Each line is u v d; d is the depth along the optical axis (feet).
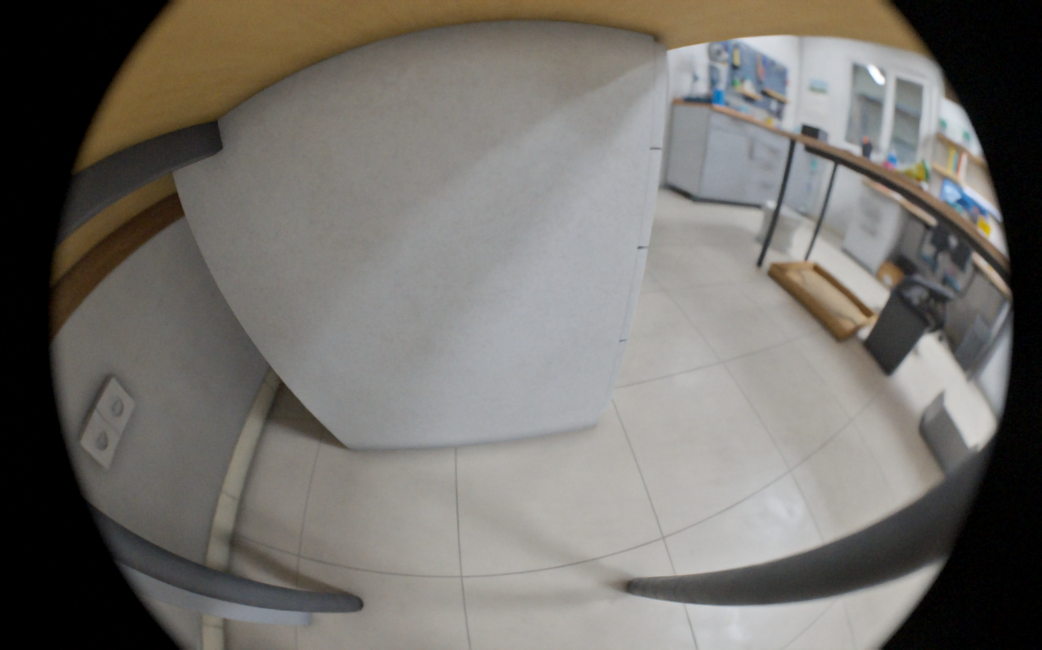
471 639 0.911
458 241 1.006
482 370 1.471
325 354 1.239
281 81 0.471
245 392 1.841
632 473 1.763
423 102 0.673
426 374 1.432
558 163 0.875
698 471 1.688
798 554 0.272
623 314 1.368
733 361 2.470
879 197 3.113
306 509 1.443
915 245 2.829
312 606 0.622
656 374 2.448
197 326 1.323
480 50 0.594
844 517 0.958
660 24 0.474
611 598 1.100
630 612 1.005
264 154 0.610
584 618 1.015
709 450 1.802
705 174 6.061
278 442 1.861
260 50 0.243
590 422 2.033
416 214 0.911
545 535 1.472
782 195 3.124
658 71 0.675
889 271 3.362
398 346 1.281
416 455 1.928
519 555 1.371
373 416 1.626
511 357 1.439
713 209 6.490
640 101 0.746
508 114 0.746
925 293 1.643
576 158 0.870
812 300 2.922
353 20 0.326
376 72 0.570
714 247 4.545
